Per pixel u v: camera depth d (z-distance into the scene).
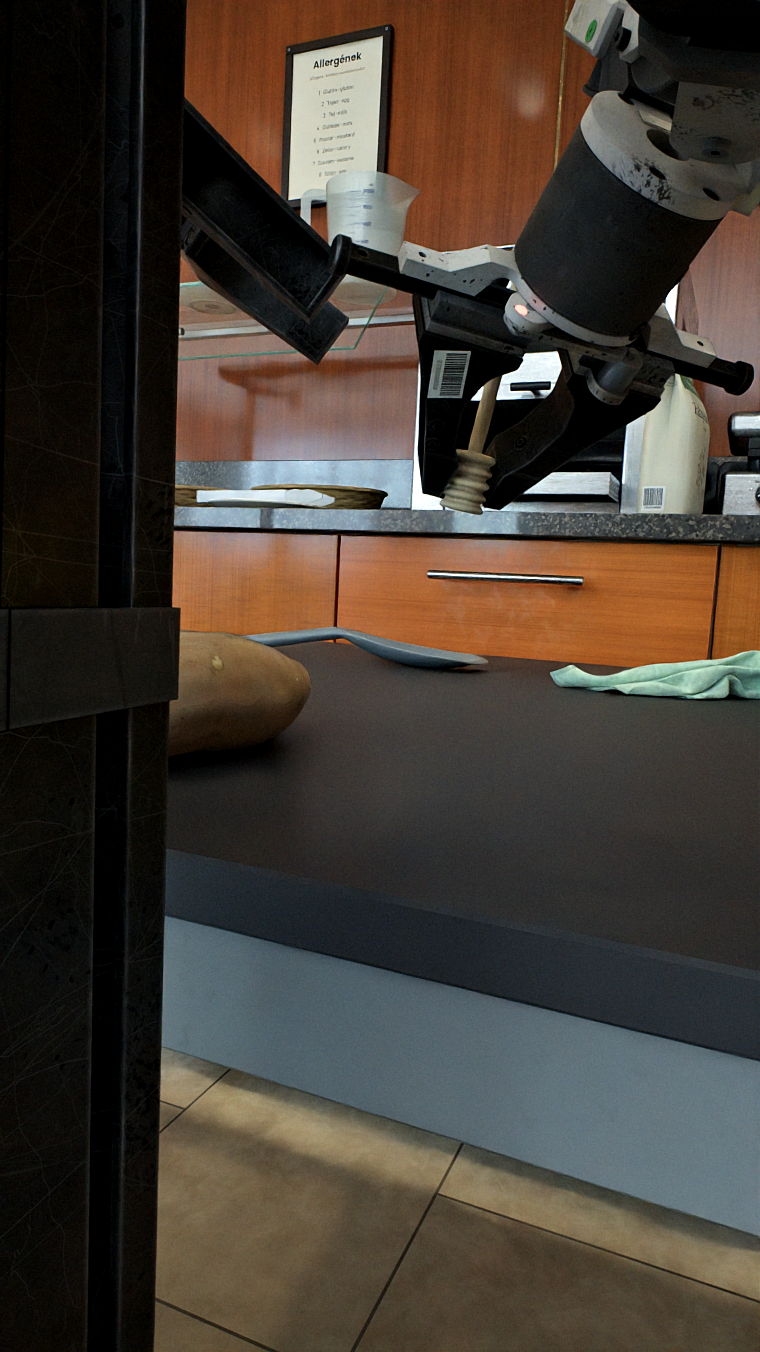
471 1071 0.224
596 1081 0.211
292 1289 0.982
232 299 0.425
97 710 0.132
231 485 1.961
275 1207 1.108
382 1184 1.161
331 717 0.503
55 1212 0.136
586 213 0.274
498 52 1.736
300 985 0.244
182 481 2.011
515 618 1.125
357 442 1.923
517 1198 1.147
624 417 0.355
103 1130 0.155
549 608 1.107
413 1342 0.921
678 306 1.162
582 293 0.290
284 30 1.911
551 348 1.274
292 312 0.412
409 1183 1.165
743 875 0.251
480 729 0.487
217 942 0.254
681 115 0.240
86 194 0.123
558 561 1.098
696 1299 0.997
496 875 0.240
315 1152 1.219
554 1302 0.982
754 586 1.012
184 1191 1.129
